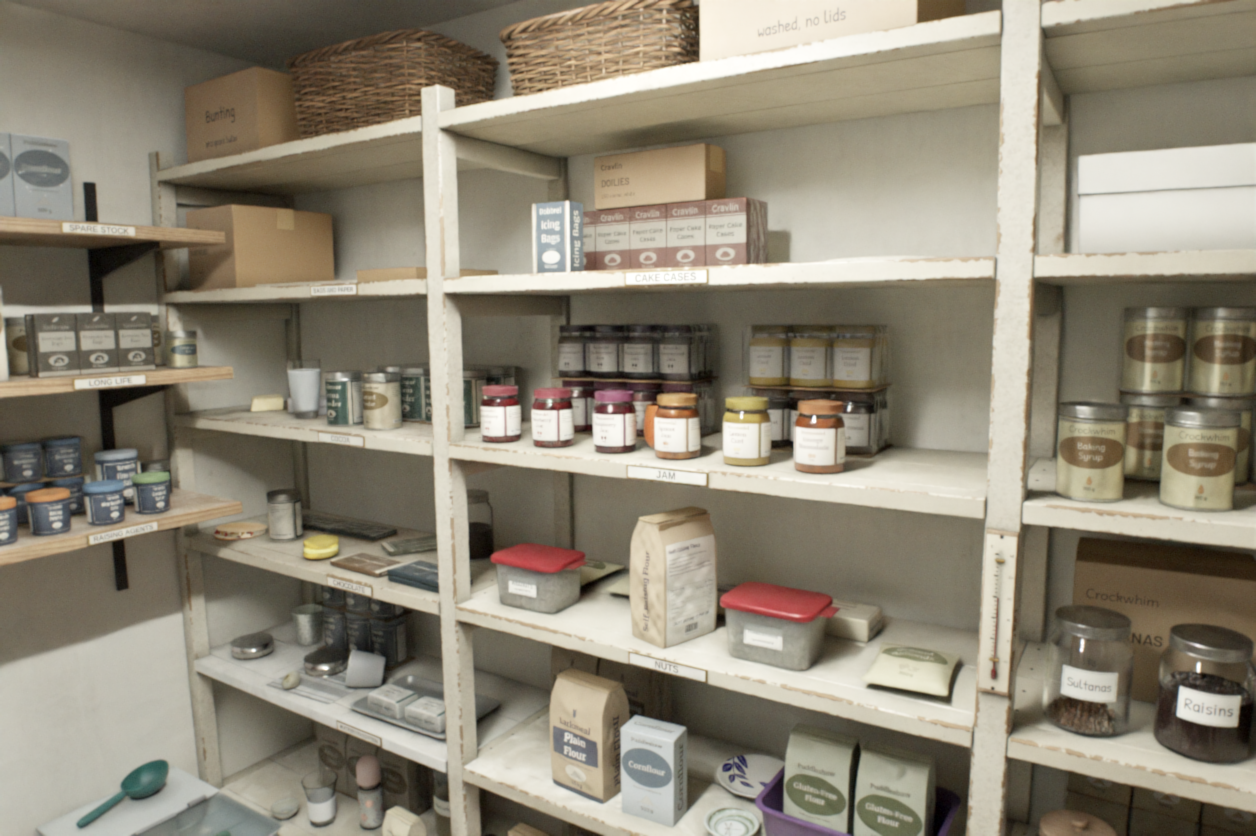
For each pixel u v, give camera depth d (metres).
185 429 2.135
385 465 2.281
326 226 2.161
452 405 1.589
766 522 1.688
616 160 1.571
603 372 1.644
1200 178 0.948
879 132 1.484
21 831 1.878
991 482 1.073
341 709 1.915
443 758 1.701
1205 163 0.944
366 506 2.343
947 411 1.475
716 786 1.591
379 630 2.132
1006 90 1.011
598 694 1.532
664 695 1.706
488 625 1.579
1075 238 1.335
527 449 1.508
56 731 1.940
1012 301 1.036
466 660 1.661
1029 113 1.001
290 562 1.915
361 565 1.844
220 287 2.008
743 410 1.366
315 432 1.795
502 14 1.903
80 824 1.886
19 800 1.873
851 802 1.370
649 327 1.600
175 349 1.868
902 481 1.192
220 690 2.306
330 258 2.178
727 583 1.658
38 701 1.904
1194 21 0.946
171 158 2.058
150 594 2.124
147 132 2.047
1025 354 1.034
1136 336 1.152
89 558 1.991
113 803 1.955
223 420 1.982
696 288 1.411
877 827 1.328
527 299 1.770
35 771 1.902
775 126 1.532
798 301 1.601
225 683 2.318
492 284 1.481
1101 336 1.331
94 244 1.827
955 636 1.441
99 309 1.966
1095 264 0.978
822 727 1.670
